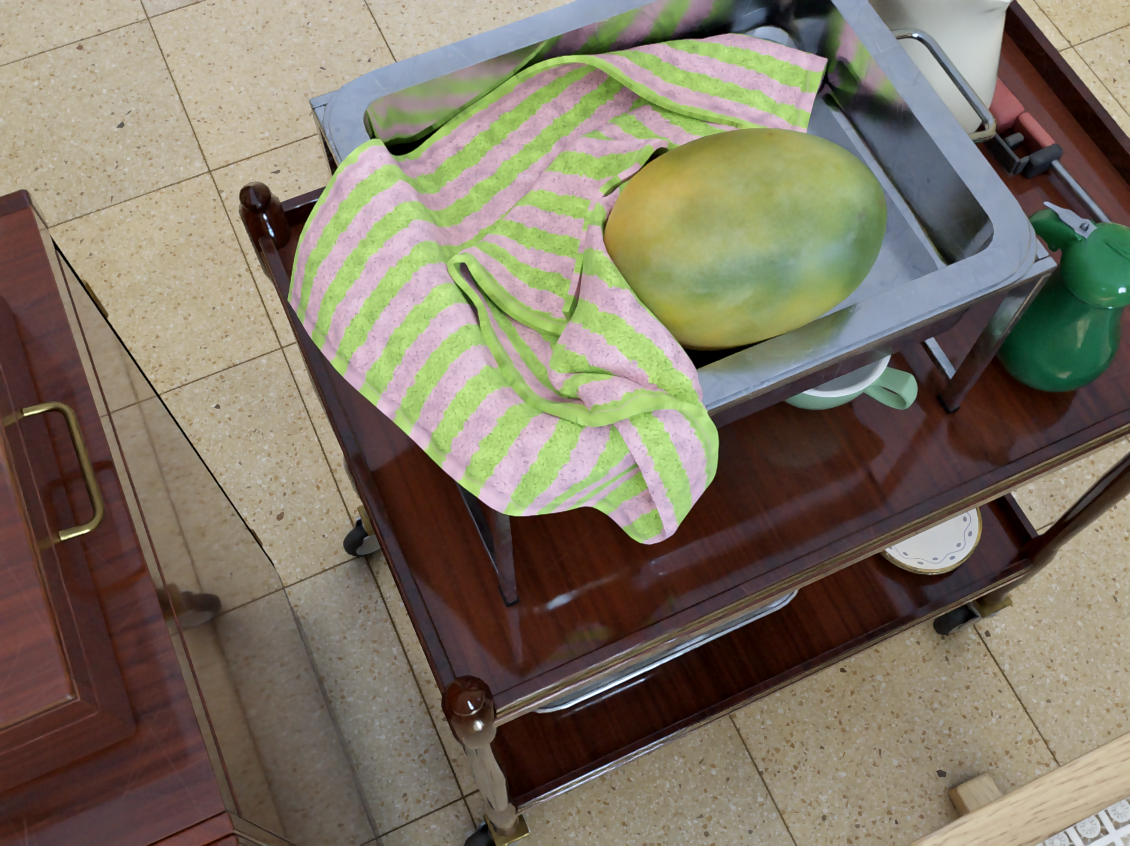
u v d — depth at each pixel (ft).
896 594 4.173
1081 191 2.988
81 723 1.896
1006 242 2.211
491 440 2.015
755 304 2.009
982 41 2.612
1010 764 4.679
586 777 3.872
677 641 2.571
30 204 2.551
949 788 4.639
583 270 2.152
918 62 2.634
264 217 2.854
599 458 2.019
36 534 1.933
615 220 2.112
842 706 4.773
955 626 4.742
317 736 3.770
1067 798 2.098
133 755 2.060
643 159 2.270
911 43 2.608
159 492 2.660
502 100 2.486
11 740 1.828
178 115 6.025
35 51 6.200
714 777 4.653
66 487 2.272
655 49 2.522
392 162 2.290
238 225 5.743
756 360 2.103
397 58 6.189
